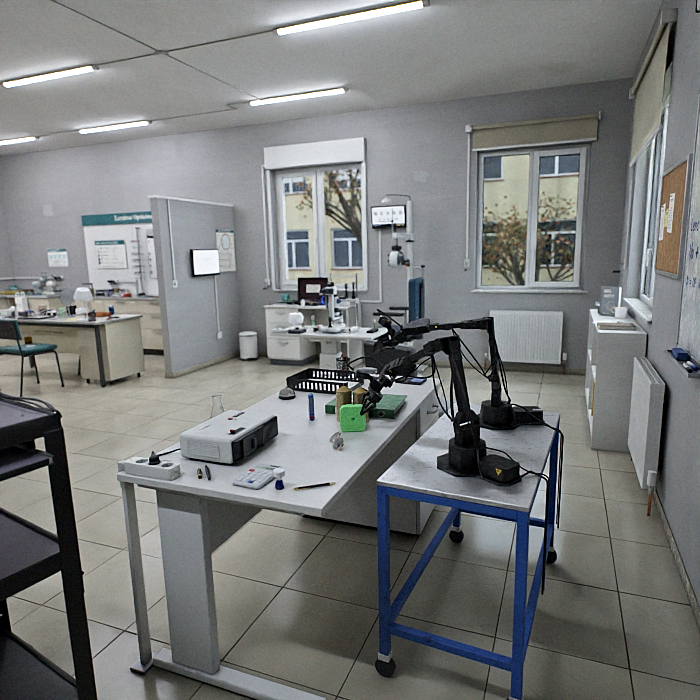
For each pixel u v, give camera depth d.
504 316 6.223
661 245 3.218
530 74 5.264
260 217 7.266
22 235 8.970
